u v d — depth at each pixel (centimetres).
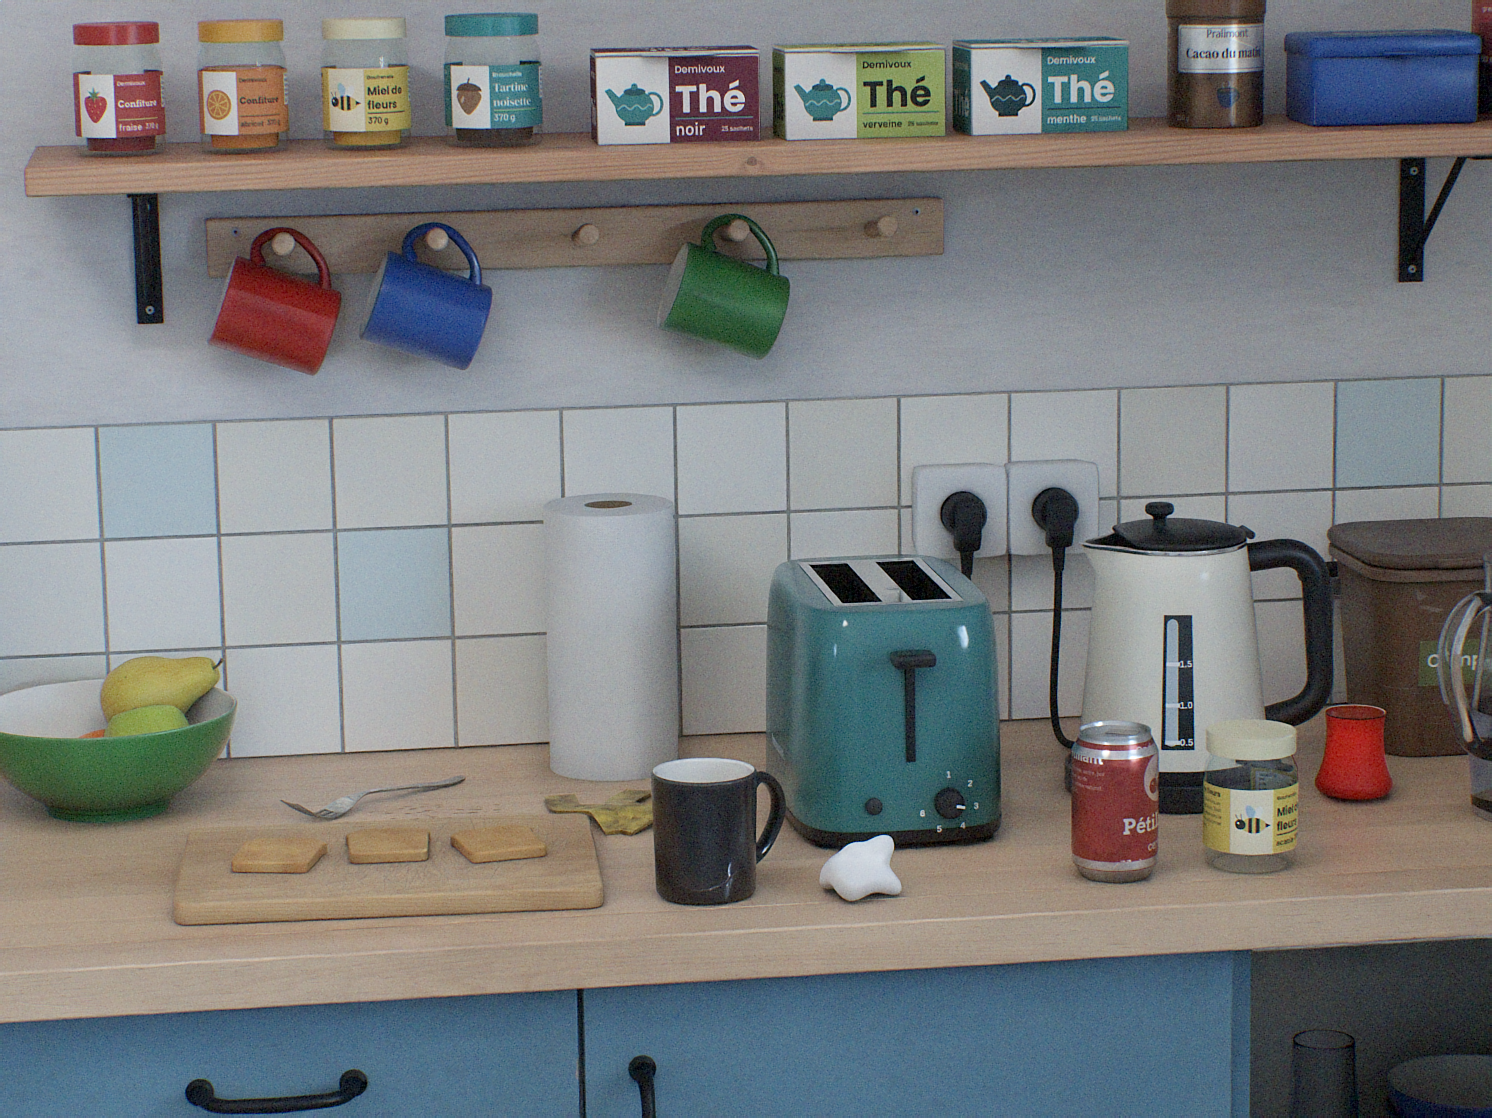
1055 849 292.0
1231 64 311.1
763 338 316.9
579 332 323.4
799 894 280.6
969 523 323.5
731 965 271.9
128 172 293.5
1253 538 306.2
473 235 318.6
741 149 300.4
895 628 289.7
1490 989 345.3
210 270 315.8
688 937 271.1
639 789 312.6
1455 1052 346.0
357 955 267.6
